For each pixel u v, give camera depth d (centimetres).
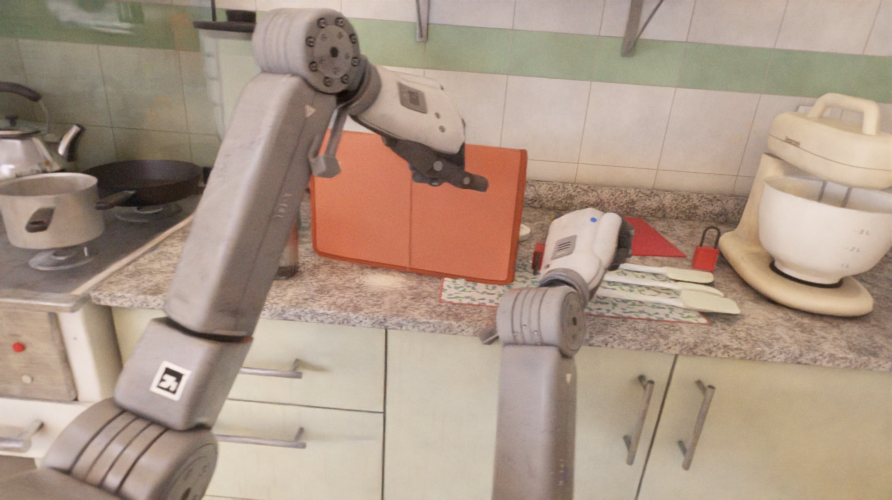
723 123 124.9
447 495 97.1
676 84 122.1
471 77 123.8
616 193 130.8
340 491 98.1
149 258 91.5
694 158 128.5
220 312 47.7
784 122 100.1
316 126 51.0
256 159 47.2
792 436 87.9
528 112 126.2
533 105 125.5
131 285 82.2
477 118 127.4
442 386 87.6
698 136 126.4
